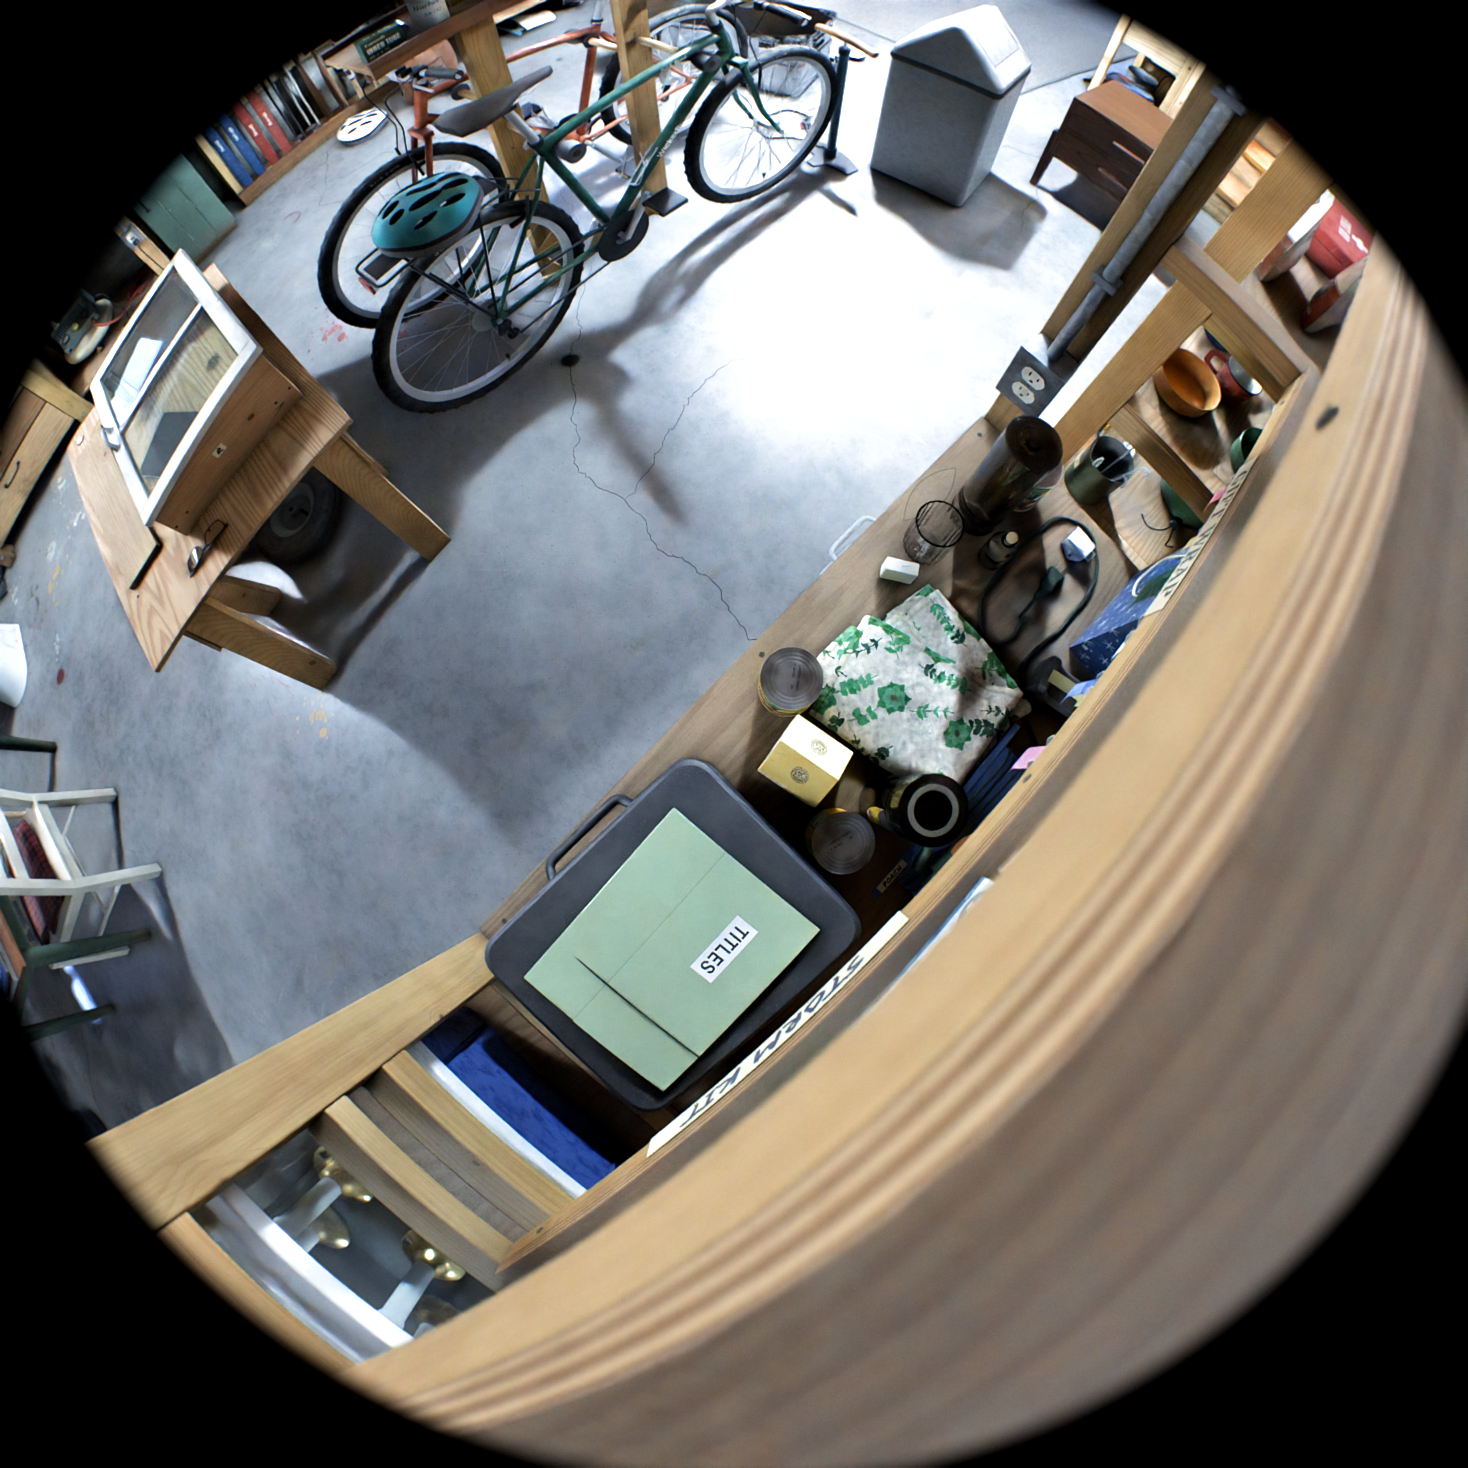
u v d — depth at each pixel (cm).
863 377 195.8
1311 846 5.5
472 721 185.7
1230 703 7.3
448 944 179.8
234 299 123.6
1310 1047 5.3
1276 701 6.3
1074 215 205.2
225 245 205.7
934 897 43.1
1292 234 53.6
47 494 194.4
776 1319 5.0
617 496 191.7
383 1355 8.8
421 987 69.9
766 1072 40.6
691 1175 9.2
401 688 186.4
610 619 188.4
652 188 189.2
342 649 187.4
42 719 184.4
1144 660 43.2
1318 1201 5.0
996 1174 5.2
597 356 196.2
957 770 93.3
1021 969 7.4
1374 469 6.7
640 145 165.8
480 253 187.3
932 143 177.3
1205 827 6.1
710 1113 41.2
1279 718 6.0
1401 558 5.8
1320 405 10.4
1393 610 5.8
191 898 179.4
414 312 186.7
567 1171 71.1
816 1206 6.1
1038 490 92.1
